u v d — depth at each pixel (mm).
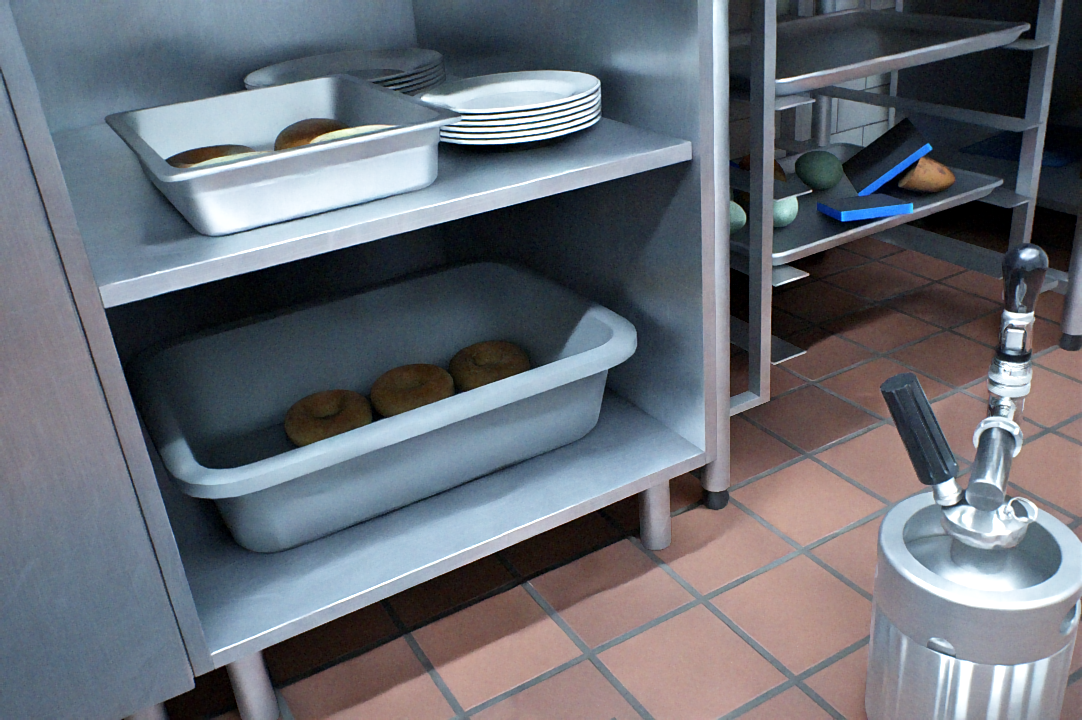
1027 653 791
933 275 1900
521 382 1044
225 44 1373
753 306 1266
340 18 1439
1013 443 846
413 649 1098
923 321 1725
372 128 960
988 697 812
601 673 1041
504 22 1253
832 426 1441
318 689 1055
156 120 1044
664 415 1191
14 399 720
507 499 1082
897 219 1359
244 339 1248
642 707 994
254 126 1094
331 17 1432
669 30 968
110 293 759
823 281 1919
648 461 1126
